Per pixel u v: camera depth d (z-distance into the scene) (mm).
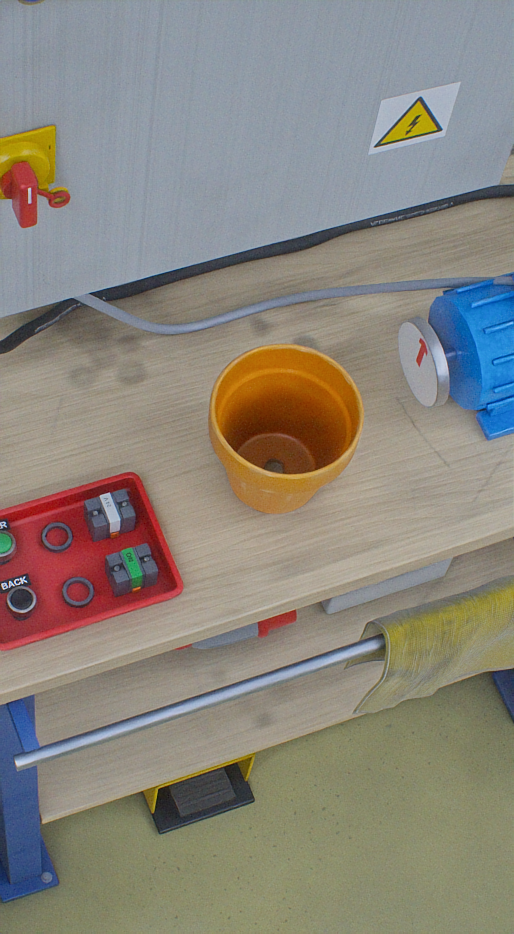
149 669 2197
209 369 1778
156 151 1313
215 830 2371
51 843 2337
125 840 2351
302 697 2201
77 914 2295
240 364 1641
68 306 1777
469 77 1384
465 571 2309
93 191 1326
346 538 1704
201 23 1202
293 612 2200
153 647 1636
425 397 1728
